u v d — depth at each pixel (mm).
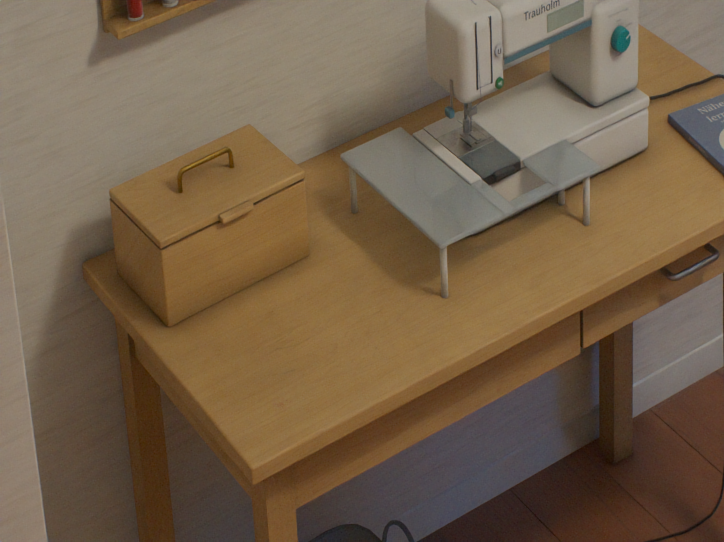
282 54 3552
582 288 3274
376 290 3311
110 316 3519
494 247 3381
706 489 4155
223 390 3137
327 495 3933
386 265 3363
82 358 3514
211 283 3296
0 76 3257
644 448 4268
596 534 4076
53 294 3440
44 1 3259
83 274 3439
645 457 4246
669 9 4044
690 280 3472
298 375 3152
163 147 3473
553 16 3392
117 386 3574
